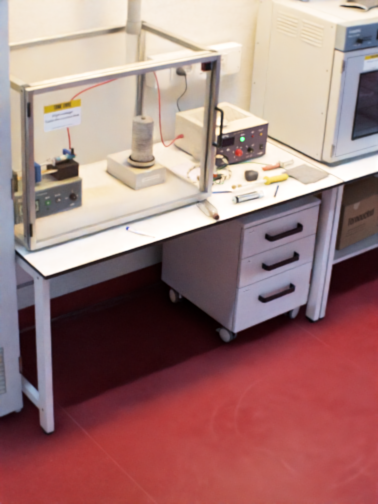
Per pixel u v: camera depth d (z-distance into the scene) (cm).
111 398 380.0
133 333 422.5
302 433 366.5
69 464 343.1
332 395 389.3
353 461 352.7
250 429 367.3
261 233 391.8
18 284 399.5
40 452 347.9
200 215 363.5
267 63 424.0
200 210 367.3
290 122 422.0
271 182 391.8
